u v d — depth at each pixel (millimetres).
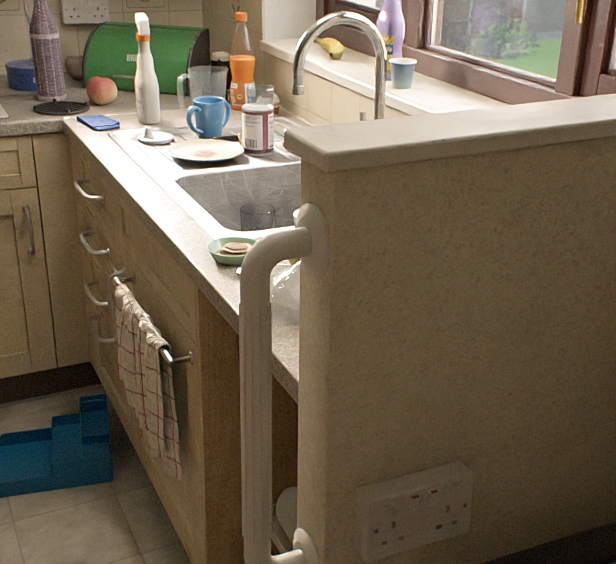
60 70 2679
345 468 1062
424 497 1088
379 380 1035
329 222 937
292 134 953
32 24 2610
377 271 978
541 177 1024
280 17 2726
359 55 2514
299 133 950
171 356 1748
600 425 1221
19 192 2551
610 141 1046
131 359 1975
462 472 1108
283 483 1897
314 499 1098
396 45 2170
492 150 968
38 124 2490
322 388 1022
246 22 2821
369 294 985
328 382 1007
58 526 2325
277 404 1816
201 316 1671
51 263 2662
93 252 2308
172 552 2238
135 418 2334
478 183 991
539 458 1195
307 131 958
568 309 1118
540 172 1021
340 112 2338
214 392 1743
